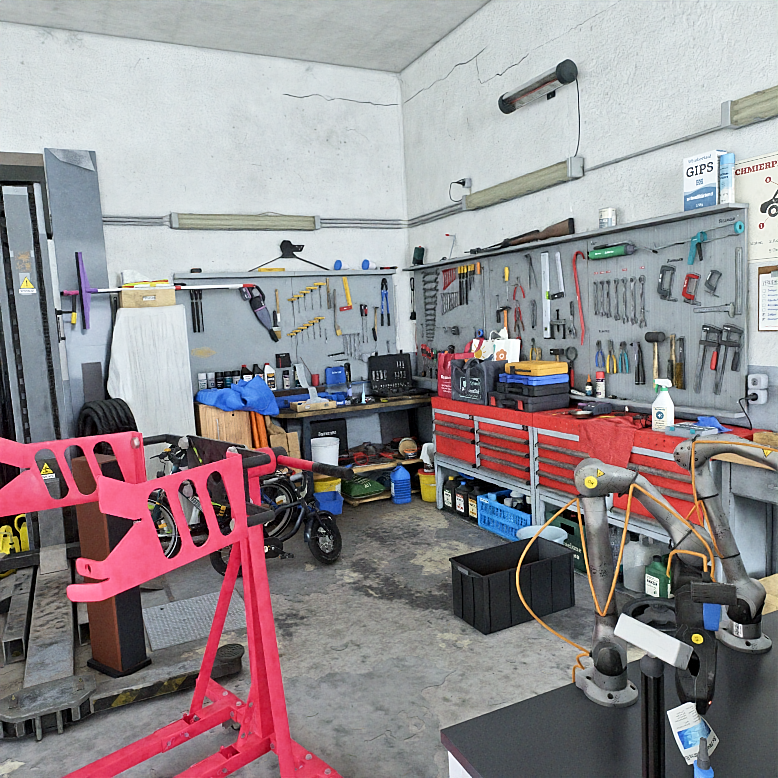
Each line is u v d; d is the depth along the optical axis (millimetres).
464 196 5147
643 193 3714
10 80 4735
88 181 4980
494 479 4537
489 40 4841
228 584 2305
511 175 4758
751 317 3202
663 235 3582
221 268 5495
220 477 2168
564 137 4238
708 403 3430
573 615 3330
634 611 3256
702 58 3305
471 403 4709
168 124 5233
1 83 4712
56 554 4141
